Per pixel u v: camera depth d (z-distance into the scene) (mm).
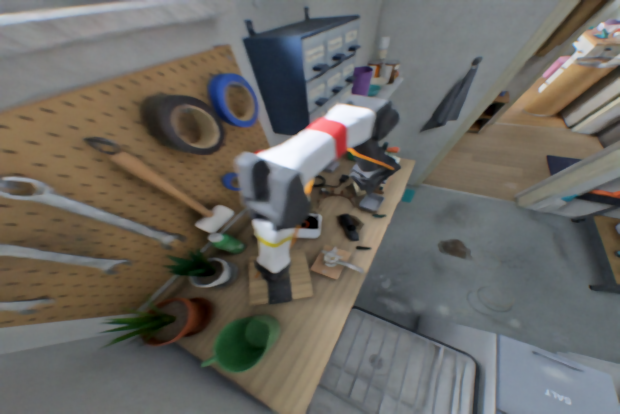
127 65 263
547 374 550
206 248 586
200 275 453
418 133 1347
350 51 510
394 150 692
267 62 406
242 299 522
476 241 1435
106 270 303
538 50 1701
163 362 413
